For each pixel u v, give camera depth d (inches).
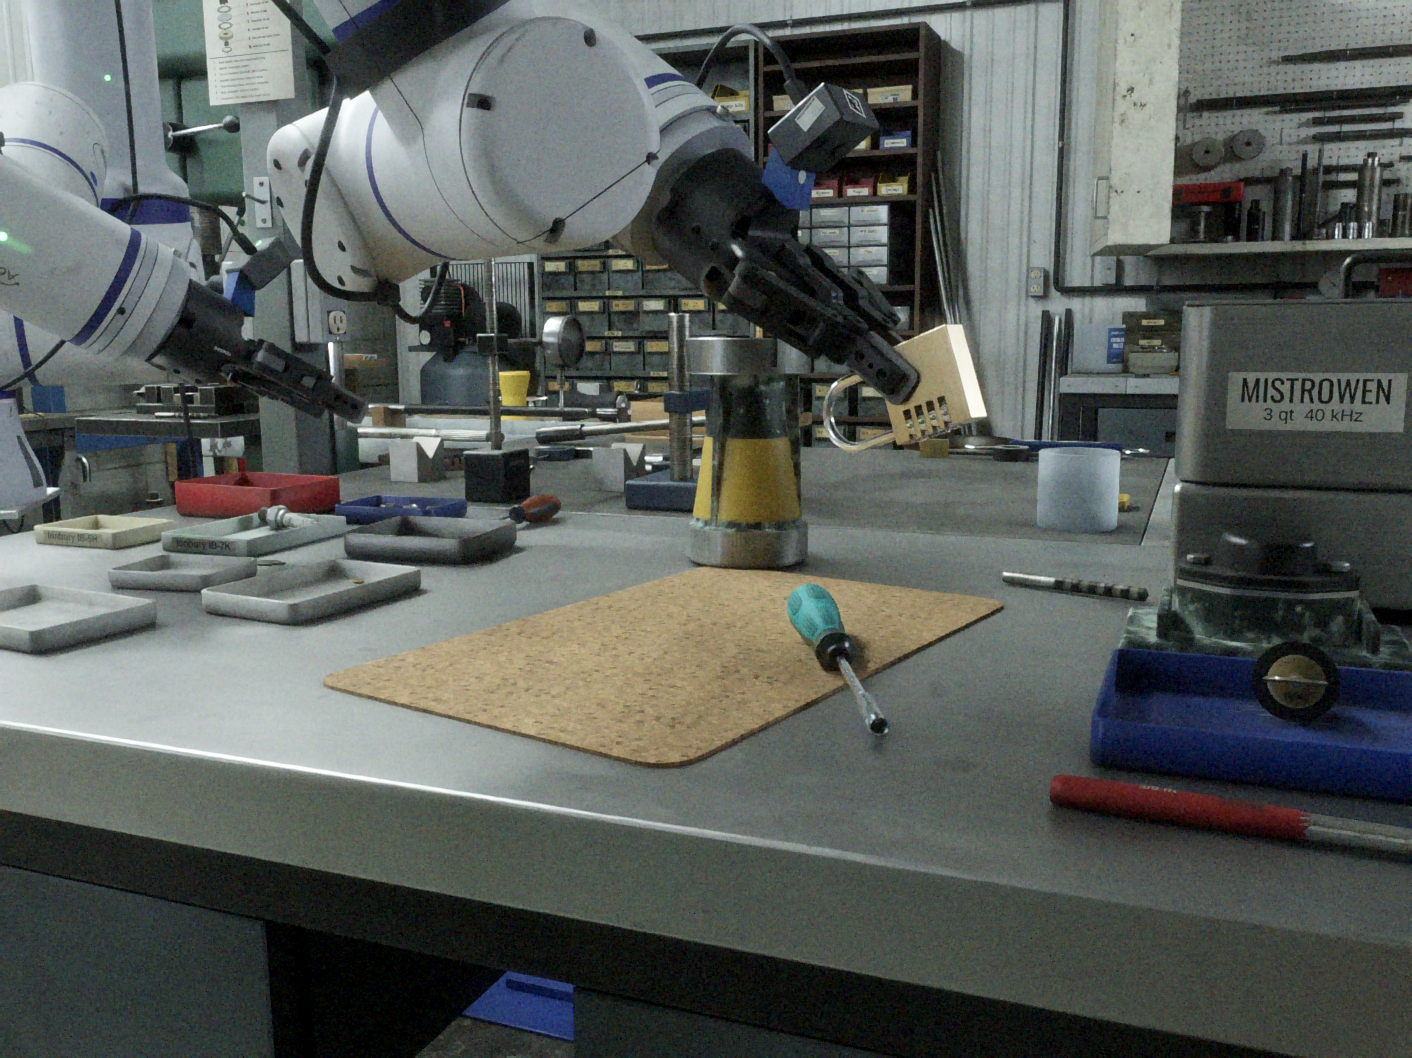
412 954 29.20
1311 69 163.52
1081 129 176.68
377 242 26.12
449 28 21.37
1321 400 30.82
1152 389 151.74
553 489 57.78
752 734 23.53
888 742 23.01
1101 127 154.59
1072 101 176.49
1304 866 17.69
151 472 174.82
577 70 21.74
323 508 50.99
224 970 24.88
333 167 25.53
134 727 24.30
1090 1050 18.24
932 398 25.44
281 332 61.36
